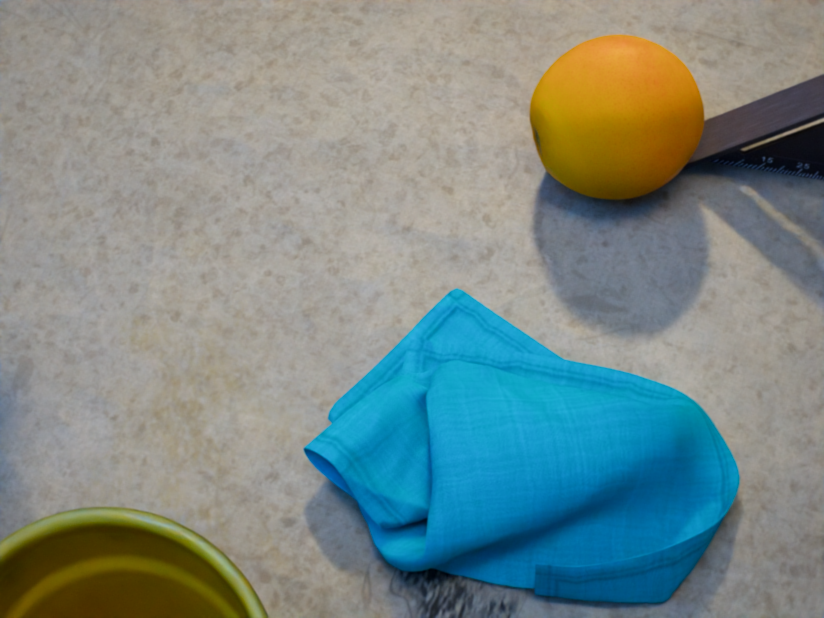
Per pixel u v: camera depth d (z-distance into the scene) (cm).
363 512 47.4
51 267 53.2
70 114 57.0
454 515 43.9
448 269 52.7
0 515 48.1
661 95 49.2
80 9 60.0
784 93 51.3
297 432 49.5
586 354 50.7
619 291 52.0
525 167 54.9
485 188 54.5
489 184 54.5
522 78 57.2
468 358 50.3
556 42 58.1
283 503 48.1
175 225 54.0
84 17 59.8
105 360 51.1
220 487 48.5
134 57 58.4
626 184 50.5
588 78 49.5
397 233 53.5
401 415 47.7
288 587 46.6
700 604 45.8
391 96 56.9
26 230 54.2
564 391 47.1
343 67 57.7
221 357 51.1
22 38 59.3
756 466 48.3
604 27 58.5
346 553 47.2
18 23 59.8
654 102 49.0
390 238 53.4
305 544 47.4
